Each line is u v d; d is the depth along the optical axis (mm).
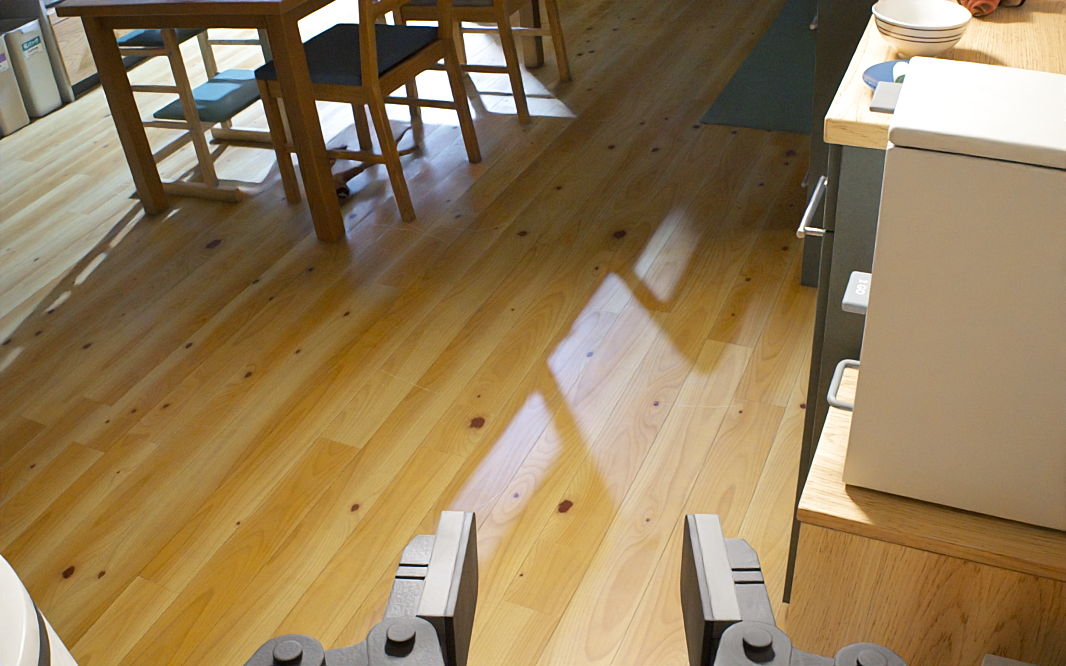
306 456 1882
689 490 1706
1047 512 826
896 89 764
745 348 2025
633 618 1490
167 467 1893
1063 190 655
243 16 2262
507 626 1502
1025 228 685
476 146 2875
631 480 1741
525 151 2933
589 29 3851
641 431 1846
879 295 778
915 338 786
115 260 2646
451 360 2094
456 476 1796
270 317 2310
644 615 1493
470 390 2002
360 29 2313
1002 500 842
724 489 1698
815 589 964
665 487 1718
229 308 2365
